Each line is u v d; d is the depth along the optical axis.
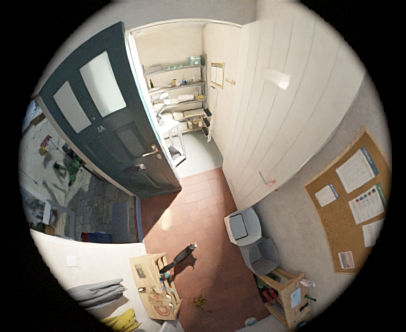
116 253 0.621
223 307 0.605
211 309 0.591
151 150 0.904
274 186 0.645
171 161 1.431
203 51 1.291
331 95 0.150
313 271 0.284
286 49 0.213
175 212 1.525
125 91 0.437
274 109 0.488
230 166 1.495
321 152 0.362
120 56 0.256
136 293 0.457
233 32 0.514
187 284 0.870
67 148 1.523
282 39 0.188
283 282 0.594
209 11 0.213
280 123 0.480
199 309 0.592
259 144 0.737
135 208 1.526
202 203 1.612
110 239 1.099
